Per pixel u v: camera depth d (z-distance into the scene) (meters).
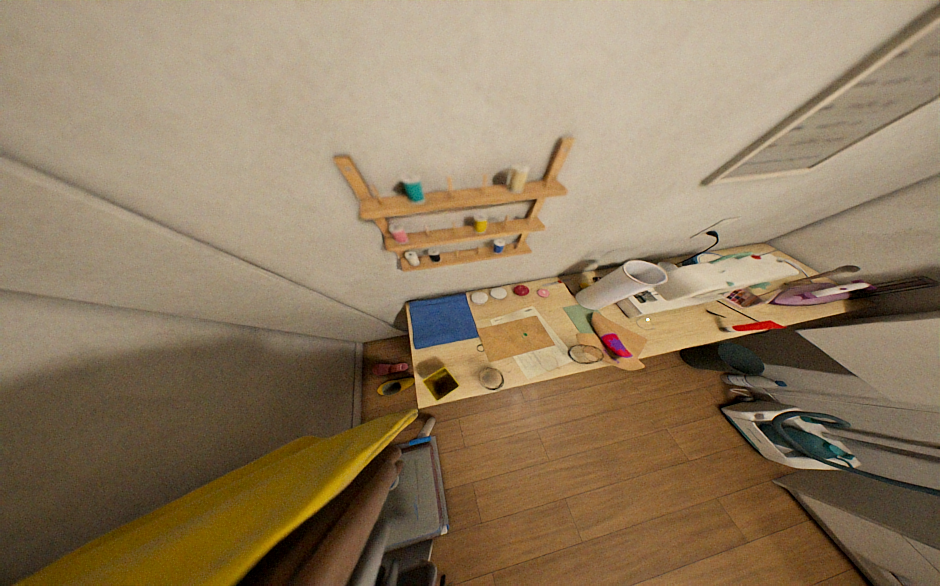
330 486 0.297
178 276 0.372
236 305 0.525
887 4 0.208
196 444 0.483
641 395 1.202
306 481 0.362
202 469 0.481
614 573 0.816
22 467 0.300
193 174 0.233
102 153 0.200
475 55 0.186
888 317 0.725
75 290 0.355
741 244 0.963
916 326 0.620
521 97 0.224
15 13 0.128
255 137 0.212
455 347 0.688
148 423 0.423
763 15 0.198
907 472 0.812
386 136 0.234
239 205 0.280
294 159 0.239
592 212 0.464
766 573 0.813
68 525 0.319
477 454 1.043
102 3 0.130
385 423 0.585
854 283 0.706
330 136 0.224
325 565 0.225
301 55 0.166
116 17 0.136
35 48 0.140
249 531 0.251
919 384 0.639
